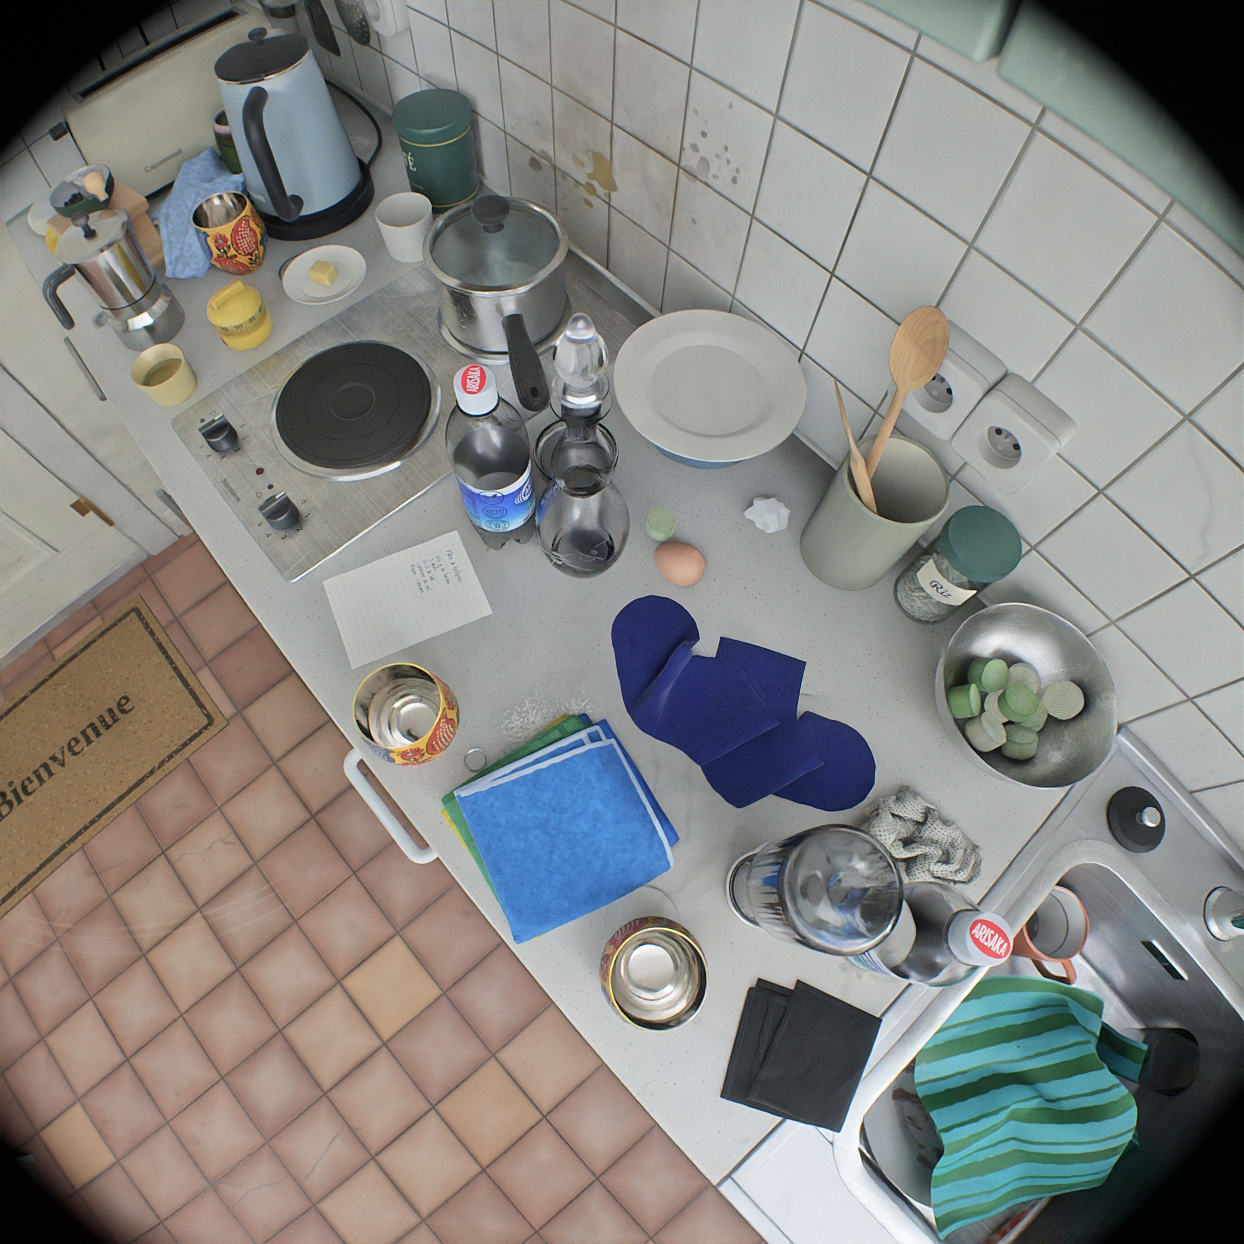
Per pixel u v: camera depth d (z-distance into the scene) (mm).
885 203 500
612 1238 1207
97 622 1624
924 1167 644
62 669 1573
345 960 1378
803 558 706
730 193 612
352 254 839
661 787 627
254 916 1401
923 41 388
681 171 638
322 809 1484
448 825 608
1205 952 580
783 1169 523
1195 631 517
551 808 583
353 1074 1301
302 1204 1208
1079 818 628
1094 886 648
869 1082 546
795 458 755
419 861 699
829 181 524
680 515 727
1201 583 488
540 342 790
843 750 639
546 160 782
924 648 680
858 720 652
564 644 673
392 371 766
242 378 776
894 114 443
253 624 1631
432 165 811
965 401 522
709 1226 1217
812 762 619
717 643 677
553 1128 1278
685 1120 532
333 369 767
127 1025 1310
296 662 661
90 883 1409
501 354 783
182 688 1565
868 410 664
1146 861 614
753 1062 546
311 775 1509
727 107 546
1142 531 506
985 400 507
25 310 1045
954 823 604
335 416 743
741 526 723
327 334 801
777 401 665
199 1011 1329
